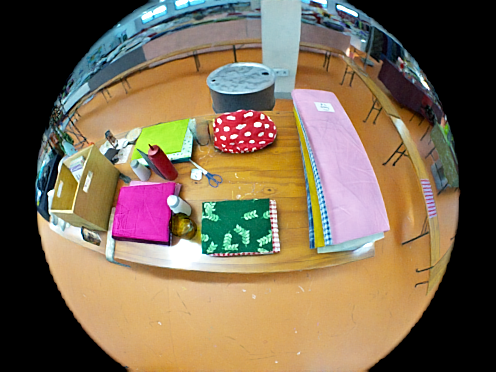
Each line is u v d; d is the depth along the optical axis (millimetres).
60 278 1010
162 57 2042
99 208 548
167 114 1976
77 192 412
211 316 1076
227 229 533
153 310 1077
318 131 514
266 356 904
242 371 834
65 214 400
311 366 799
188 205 602
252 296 1137
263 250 510
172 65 2732
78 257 1229
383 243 1199
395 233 1217
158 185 609
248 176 663
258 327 1029
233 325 1043
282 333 993
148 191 600
